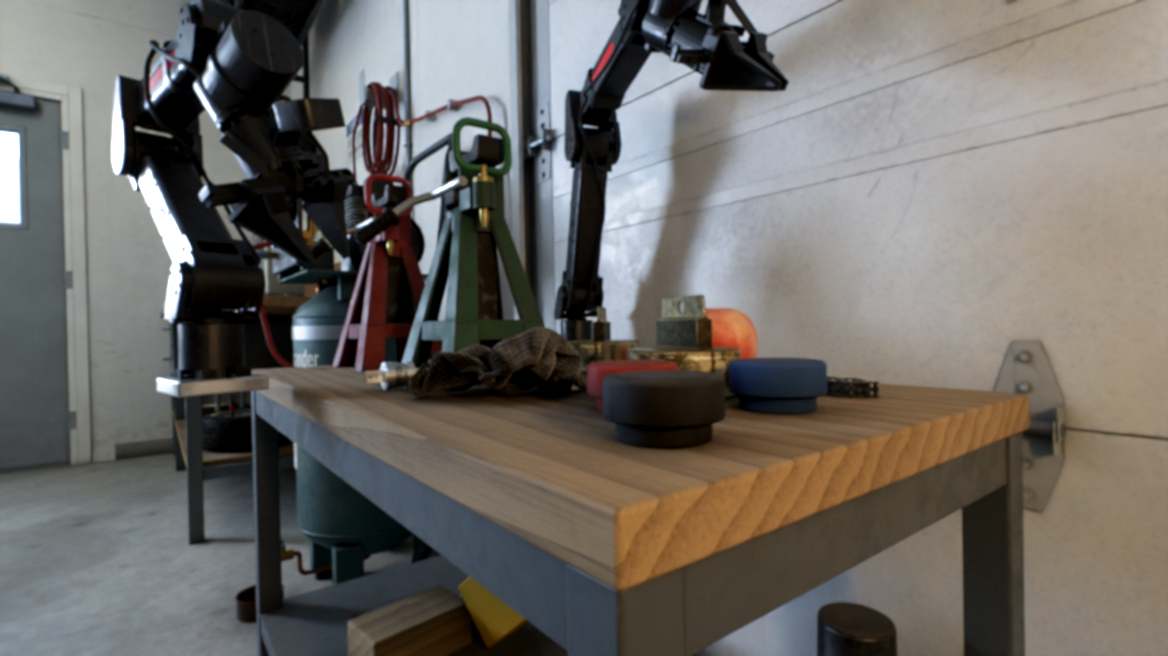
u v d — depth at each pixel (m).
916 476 0.355
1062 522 0.573
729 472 0.244
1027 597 0.598
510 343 0.465
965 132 0.632
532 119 1.364
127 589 1.605
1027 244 0.591
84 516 2.257
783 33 0.809
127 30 3.309
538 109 1.313
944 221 0.652
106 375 3.245
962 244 0.638
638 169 1.053
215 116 0.544
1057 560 0.577
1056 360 0.574
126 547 1.921
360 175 2.612
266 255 1.559
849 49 0.734
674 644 0.220
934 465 0.358
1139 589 0.529
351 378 0.747
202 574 1.695
